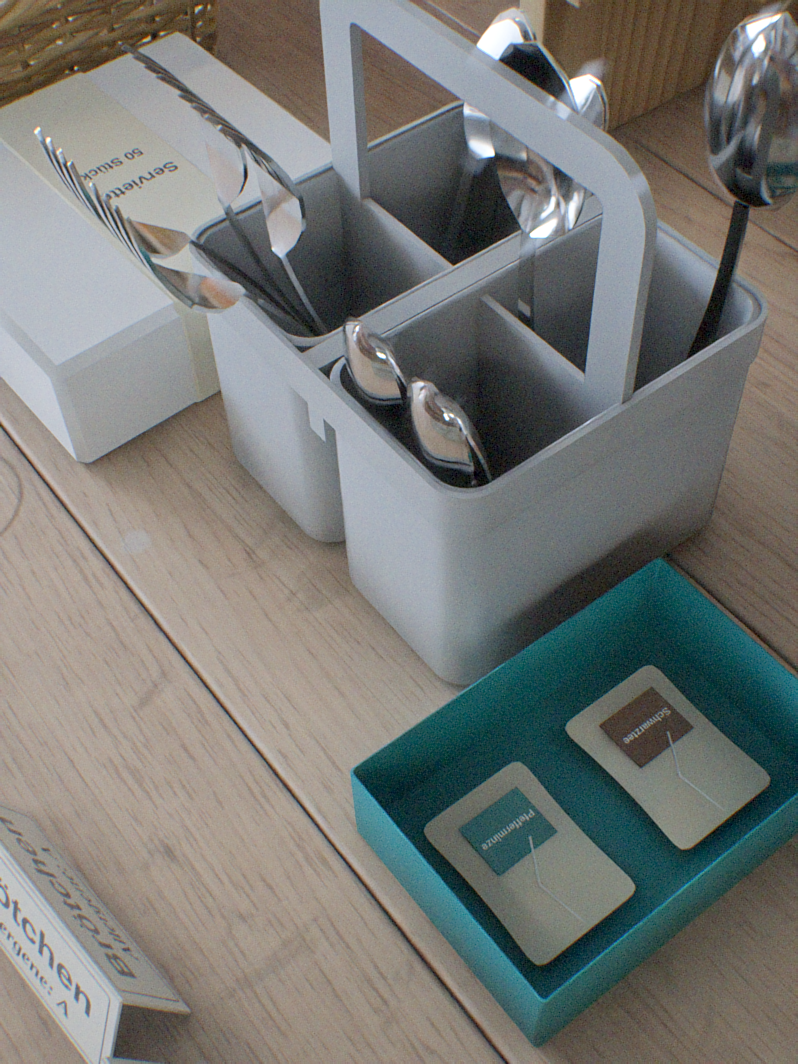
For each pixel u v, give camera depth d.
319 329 0.444
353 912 0.418
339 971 0.406
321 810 0.439
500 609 0.434
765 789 0.438
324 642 0.480
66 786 0.447
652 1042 0.390
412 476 0.388
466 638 0.437
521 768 0.438
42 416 0.538
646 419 0.410
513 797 0.428
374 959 0.408
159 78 0.368
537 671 0.444
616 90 0.640
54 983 0.389
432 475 0.385
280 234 0.406
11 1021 0.399
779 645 0.473
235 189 0.417
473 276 0.436
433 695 0.465
